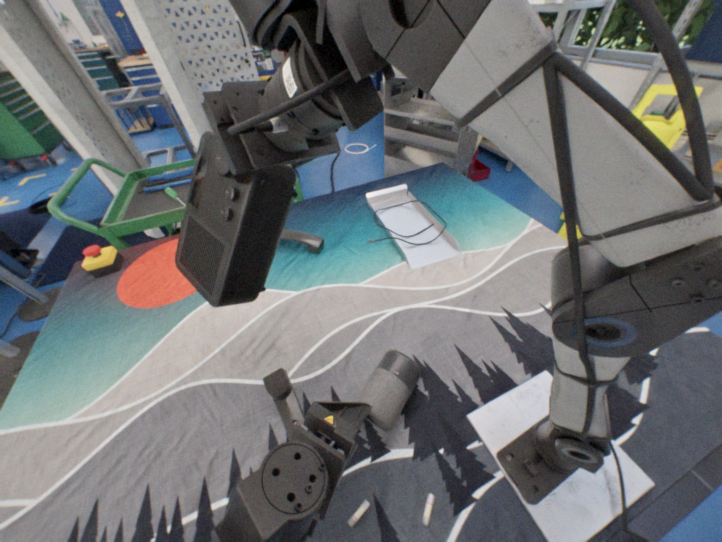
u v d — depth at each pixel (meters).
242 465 0.460
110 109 2.050
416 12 0.141
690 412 0.476
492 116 0.146
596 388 0.261
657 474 0.420
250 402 0.532
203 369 0.587
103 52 6.349
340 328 0.640
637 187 0.140
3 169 3.595
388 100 2.014
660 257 0.159
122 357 0.619
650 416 0.475
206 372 0.582
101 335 0.666
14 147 3.287
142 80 3.951
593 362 0.239
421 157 2.273
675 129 1.344
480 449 0.456
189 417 0.519
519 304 0.657
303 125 0.212
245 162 0.261
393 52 0.148
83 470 0.468
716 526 0.913
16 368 1.477
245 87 0.238
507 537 0.381
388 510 0.409
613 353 0.208
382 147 3.363
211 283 0.382
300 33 0.165
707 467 0.424
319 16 0.153
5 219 2.651
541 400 0.496
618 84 2.130
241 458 0.467
